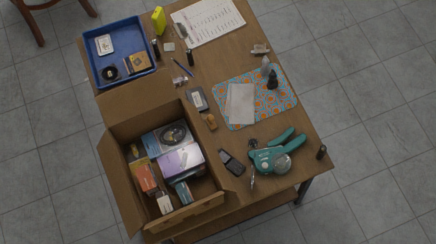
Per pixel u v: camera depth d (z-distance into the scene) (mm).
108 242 2537
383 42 2942
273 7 3068
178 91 2039
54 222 2588
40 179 2684
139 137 1961
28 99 2878
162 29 2134
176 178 1822
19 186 2672
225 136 1954
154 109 1807
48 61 2974
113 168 1768
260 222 2550
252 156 1874
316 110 2784
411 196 2573
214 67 2077
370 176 2623
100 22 3071
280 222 2546
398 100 2790
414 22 2989
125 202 1719
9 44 3033
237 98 2003
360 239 2497
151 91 1752
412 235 2495
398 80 2839
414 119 2741
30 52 3004
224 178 1748
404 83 2831
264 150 1882
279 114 1982
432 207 2546
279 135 1947
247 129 1962
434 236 2488
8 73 2952
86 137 2771
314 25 3005
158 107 1807
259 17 3042
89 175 2683
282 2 3080
